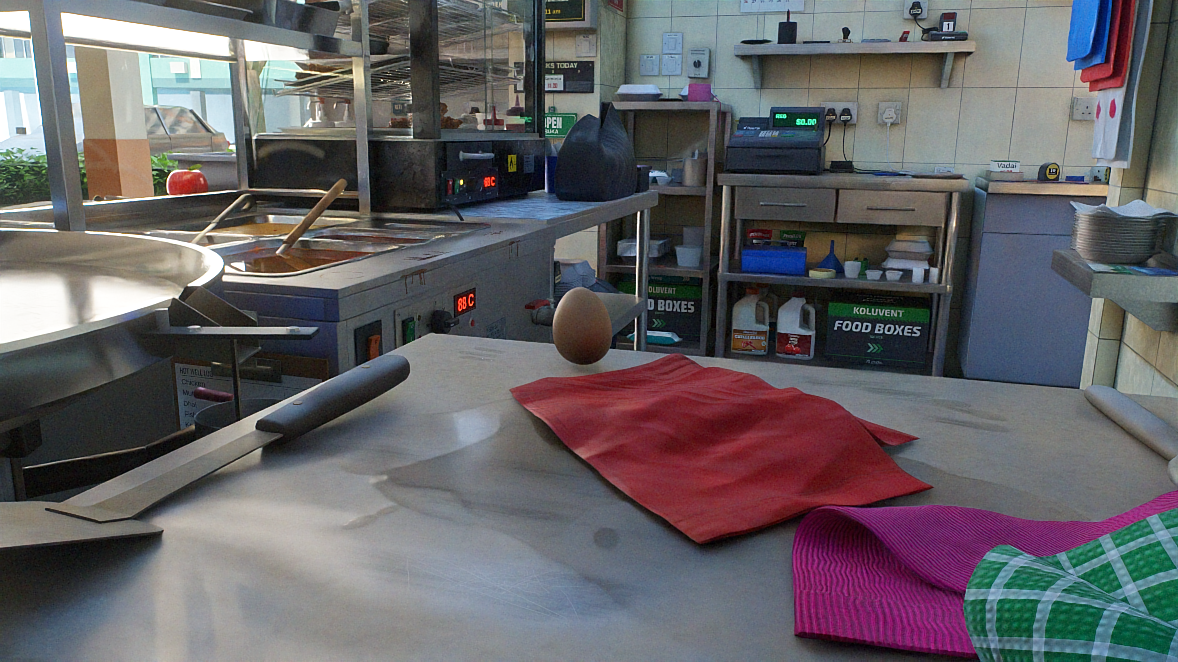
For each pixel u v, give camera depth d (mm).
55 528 332
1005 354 3318
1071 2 3346
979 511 365
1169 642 190
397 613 305
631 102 3482
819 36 3638
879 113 3599
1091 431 502
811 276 3408
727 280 3481
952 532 349
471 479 423
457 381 587
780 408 470
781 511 378
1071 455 464
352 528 370
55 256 953
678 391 501
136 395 1128
